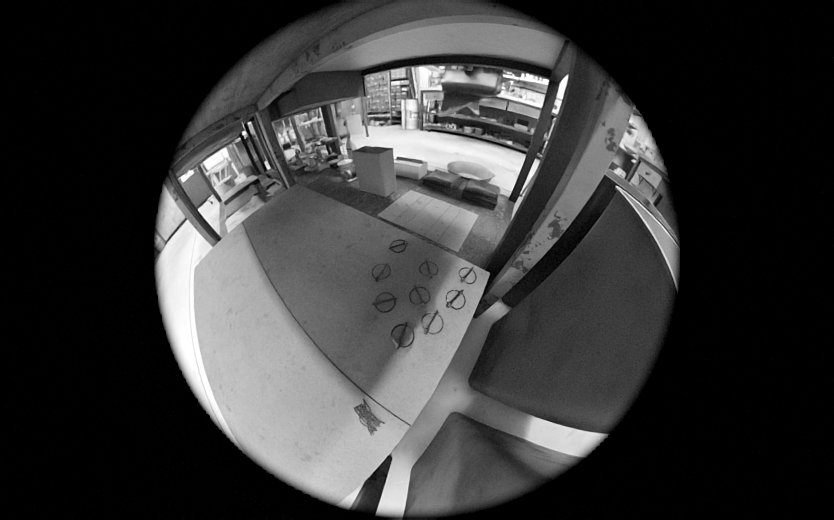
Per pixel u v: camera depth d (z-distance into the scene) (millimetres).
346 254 450
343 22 91
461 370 441
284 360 253
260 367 229
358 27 102
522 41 173
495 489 51
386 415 212
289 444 136
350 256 445
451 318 338
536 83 1402
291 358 260
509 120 2302
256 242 484
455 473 120
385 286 387
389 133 2680
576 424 59
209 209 1278
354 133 2805
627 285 79
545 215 199
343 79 618
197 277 350
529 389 151
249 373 212
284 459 106
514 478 53
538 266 377
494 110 2315
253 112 386
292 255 444
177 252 727
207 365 174
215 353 208
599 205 185
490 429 262
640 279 63
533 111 1586
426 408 367
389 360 280
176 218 974
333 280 393
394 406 224
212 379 157
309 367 254
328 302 354
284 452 118
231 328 269
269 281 379
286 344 277
